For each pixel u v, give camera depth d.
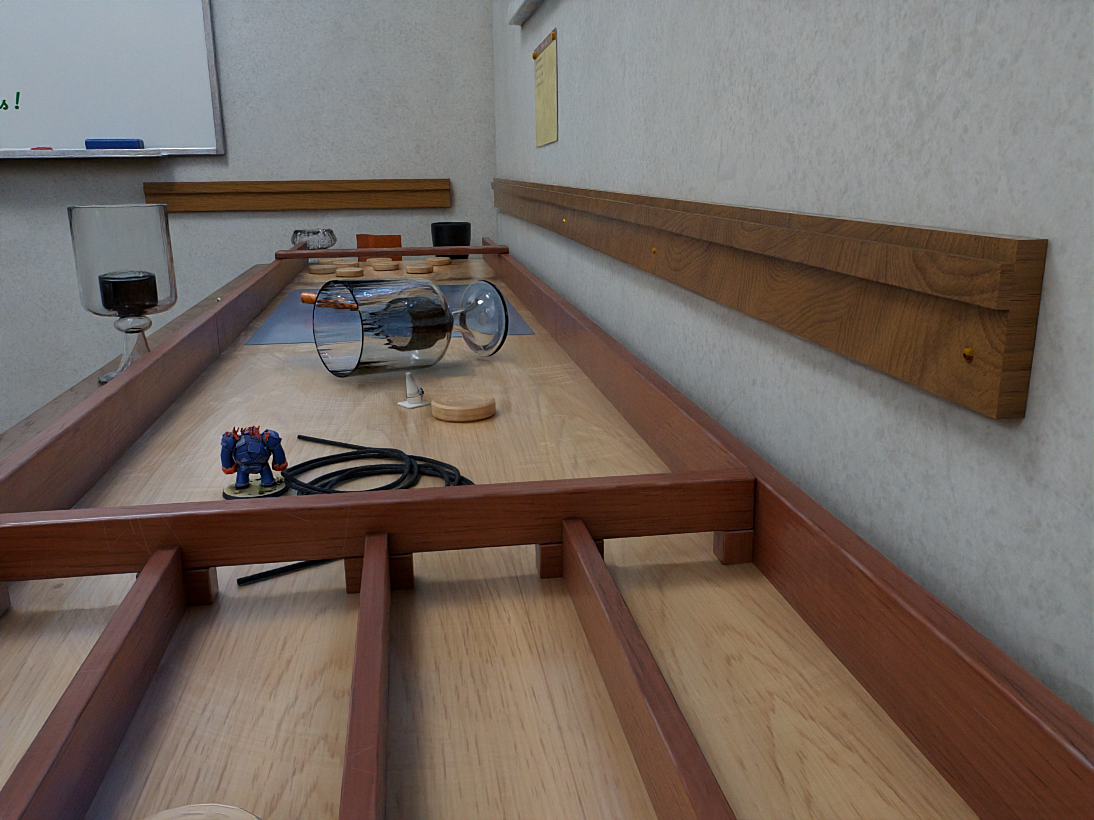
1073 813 0.239
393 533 0.428
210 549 0.417
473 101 2.113
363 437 0.684
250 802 0.291
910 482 0.414
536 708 0.340
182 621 0.409
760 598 0.424
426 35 2.061
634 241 0.841
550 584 0.441
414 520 0.428
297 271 1.739
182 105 2.011
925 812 0.283
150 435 0.695
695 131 0.689
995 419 0.351
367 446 0.662
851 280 0.434
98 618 0.412
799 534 0.403
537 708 0.340
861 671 0.352
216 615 0.414
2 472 0.468
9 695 0.352
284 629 0.400
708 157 0.663
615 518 0.444
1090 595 0.306
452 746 0.318
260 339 1.078
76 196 2.037
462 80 2.098
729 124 0.617
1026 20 0.322
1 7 1.910
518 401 0.784
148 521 0.409
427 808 0.288
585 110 1.090
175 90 2.001
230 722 0.334
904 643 0.320
